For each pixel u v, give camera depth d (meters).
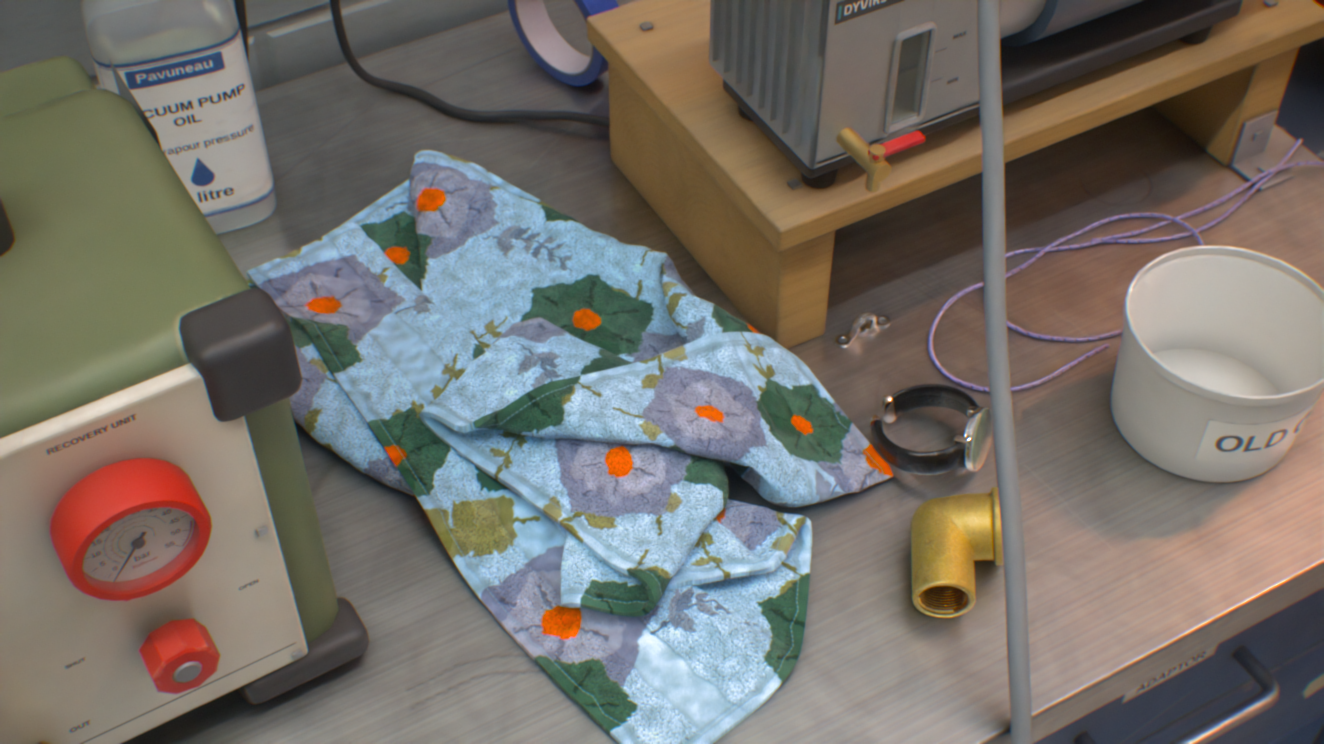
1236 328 1.056
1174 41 1.103
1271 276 1.020
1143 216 1.164
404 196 1.178
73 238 0.761
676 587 0.934
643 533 0.939
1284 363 1.040
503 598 0.947
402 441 0.995
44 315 0.728
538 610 0.941
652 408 0.975
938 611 0.941
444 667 0.923
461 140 1.225
